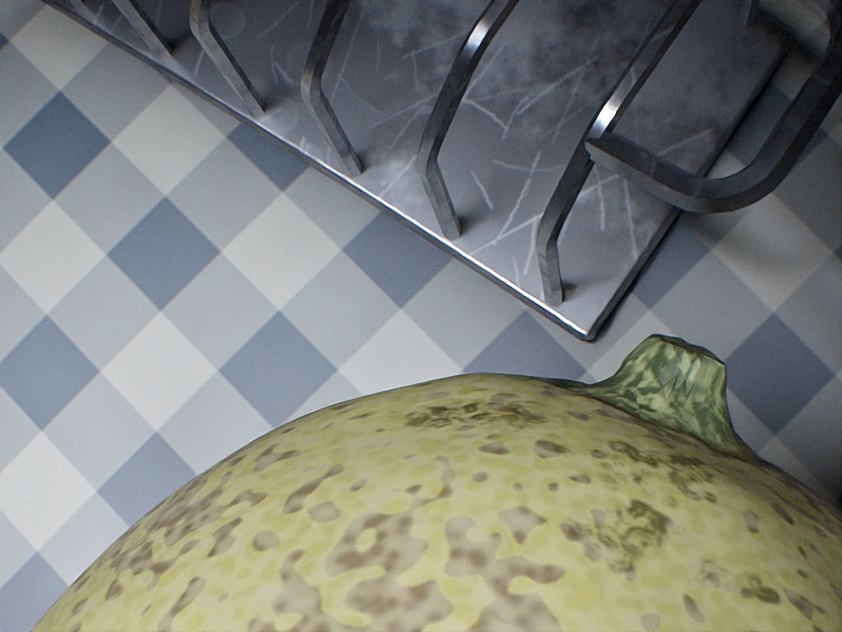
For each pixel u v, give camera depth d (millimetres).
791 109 222
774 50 291
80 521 318
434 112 242
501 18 233
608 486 84
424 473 84
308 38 305
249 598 82
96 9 312
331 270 313
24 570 320
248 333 315
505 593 78
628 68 230
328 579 81
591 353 305
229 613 82
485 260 298
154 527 94
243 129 317
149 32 294
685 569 81
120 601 89
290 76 305
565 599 78
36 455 320
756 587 82
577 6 298
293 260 314
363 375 311
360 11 304
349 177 303
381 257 312
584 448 86
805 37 301
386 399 95
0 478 321
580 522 81
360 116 303
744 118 302
